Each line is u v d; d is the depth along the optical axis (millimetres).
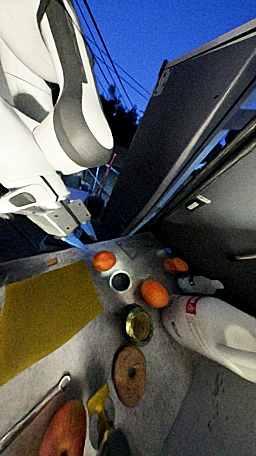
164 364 263
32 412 172
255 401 194
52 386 196
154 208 739
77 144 134
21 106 302
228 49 363
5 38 144
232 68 358
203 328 230
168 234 633
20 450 153
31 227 1333
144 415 203
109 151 164
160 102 615
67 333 249
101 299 326
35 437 162
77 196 750
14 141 124
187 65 477
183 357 284
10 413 169
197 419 200
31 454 153
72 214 217
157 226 699
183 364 274
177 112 533
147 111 708
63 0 112
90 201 1545
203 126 452
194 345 245
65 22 109
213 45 403
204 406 212
